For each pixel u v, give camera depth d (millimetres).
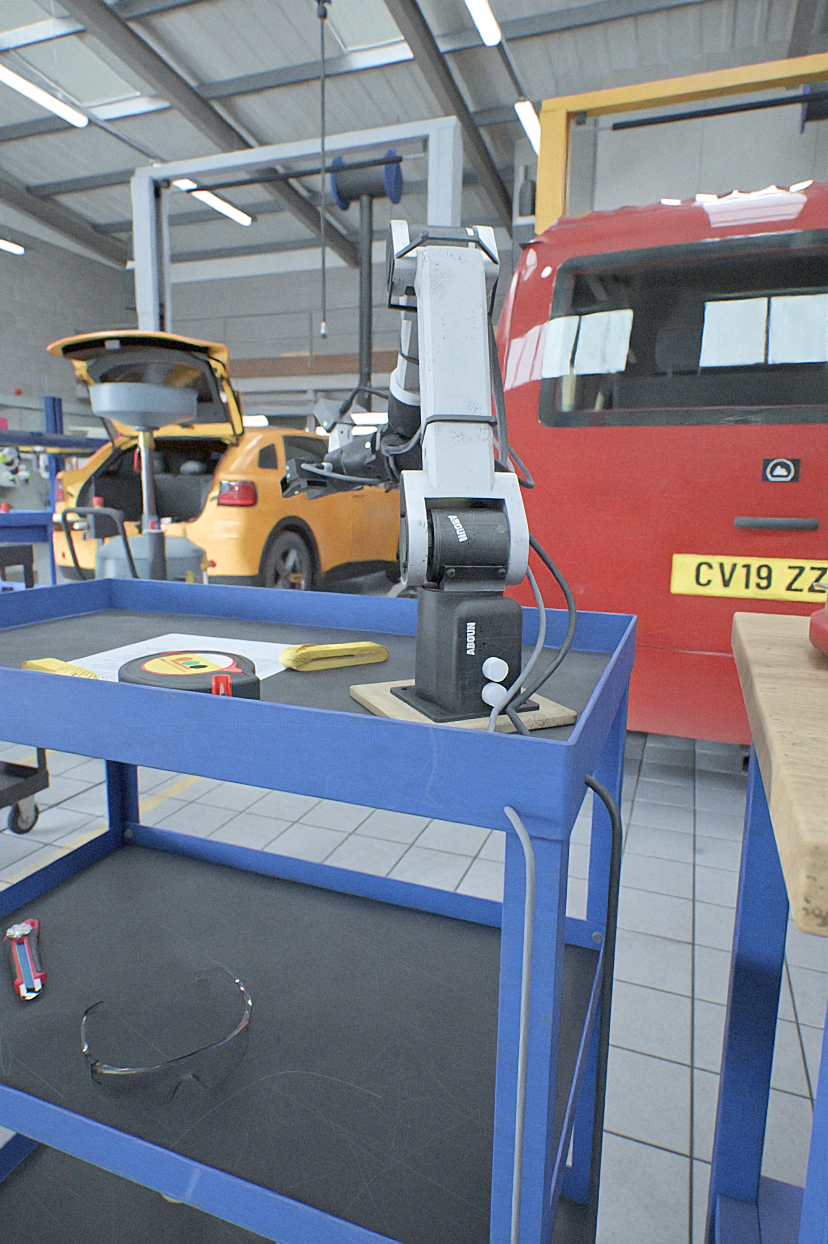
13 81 6350
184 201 12606
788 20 7816
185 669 581
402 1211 548
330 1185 567
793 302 3237
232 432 5467
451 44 8241
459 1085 665
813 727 422
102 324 14093
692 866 2059
